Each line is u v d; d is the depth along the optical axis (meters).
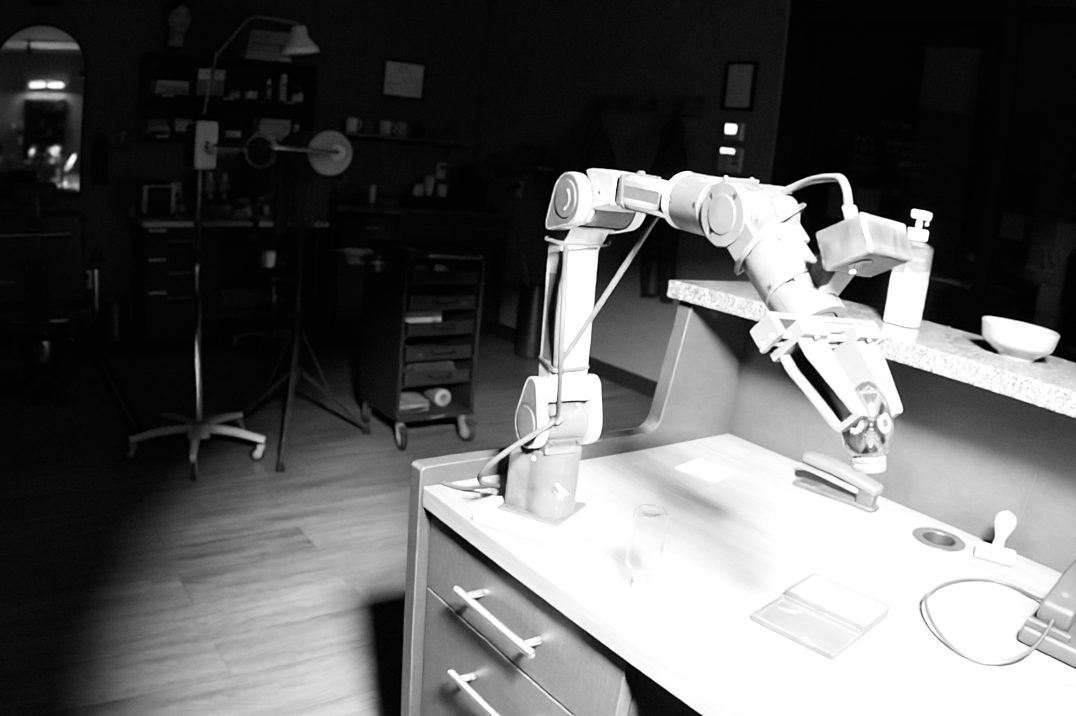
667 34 4.214
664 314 4.480
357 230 4.959
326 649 1.947
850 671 0.757
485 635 1.056
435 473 1.132
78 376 3.832
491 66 5.596
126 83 4.269
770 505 1.180
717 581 0.932
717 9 3.906
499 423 3.878
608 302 4.846
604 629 0.831
